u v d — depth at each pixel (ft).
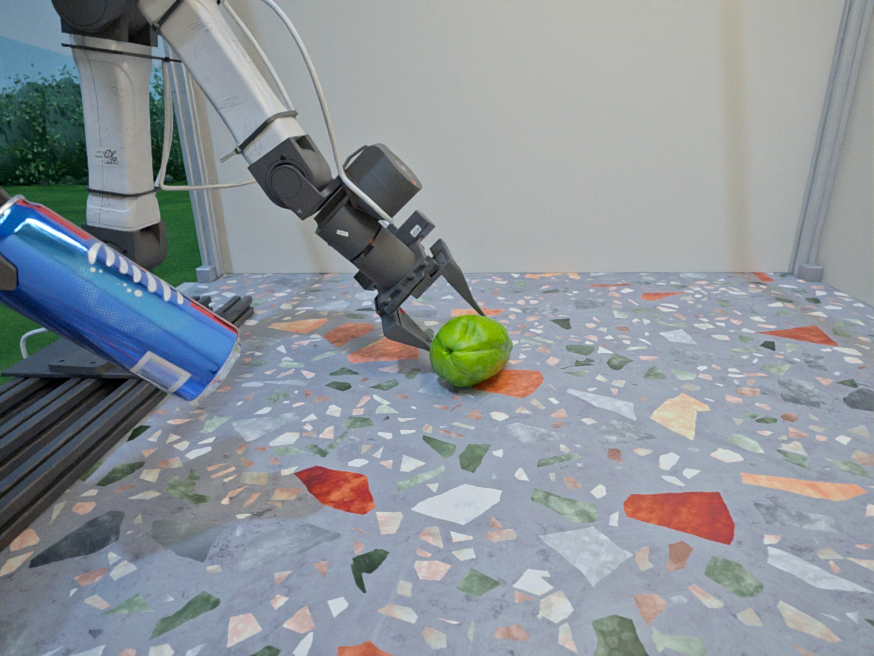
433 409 1.948
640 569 1.258
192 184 3.335
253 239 3.541
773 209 3.286
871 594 1.178
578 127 3.184
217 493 1.540
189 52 1.795
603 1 2.945
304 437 1.797
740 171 3.219
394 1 3.003
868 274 2.843
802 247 3.263
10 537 1.363
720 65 3.024
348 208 1.948
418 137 3.255
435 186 3.353
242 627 1.136
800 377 2.117
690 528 1.377
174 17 1.749
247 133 1.859
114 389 2.107
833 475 1.558
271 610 1.174
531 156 3.257
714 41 2.983
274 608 1.179
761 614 1.139
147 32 1.912
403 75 3.137
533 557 1.299
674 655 1.059
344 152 3.311
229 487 1.563
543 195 3.336
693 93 3.083
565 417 1.881
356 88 3.176
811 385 2.056
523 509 1.455
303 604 1.187
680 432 1.780
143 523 1.431
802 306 2.850
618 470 1.602
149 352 1.048
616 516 1.423
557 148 3.232
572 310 2.859
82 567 1.294
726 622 1.124
